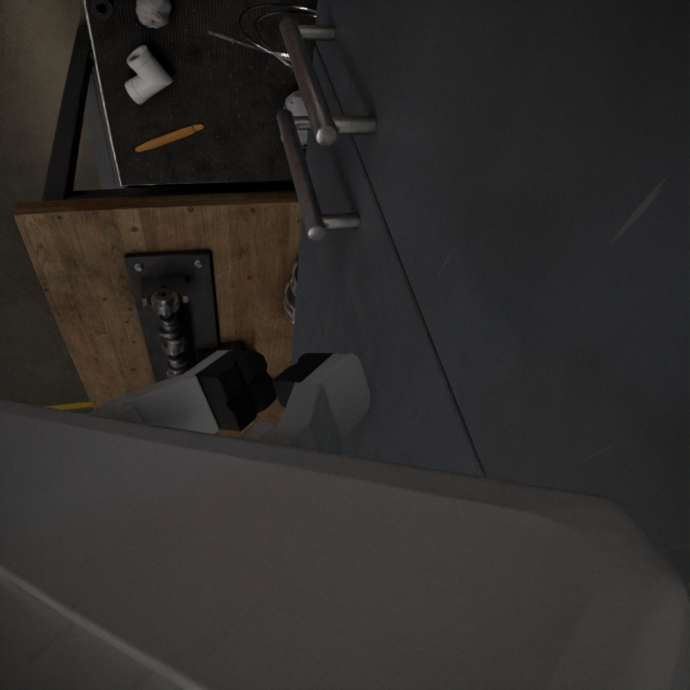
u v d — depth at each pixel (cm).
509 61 19.1
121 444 10.6
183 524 7.8
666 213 13.2
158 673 6.0
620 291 15.1
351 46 37.4
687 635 5.3
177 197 110.5
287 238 120.8
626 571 5.2
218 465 8.9
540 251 18.5
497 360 22.1
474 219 22.8
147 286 117.6
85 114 159.6
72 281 117.4
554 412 18.6
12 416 13.6
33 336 252.3
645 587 5.1
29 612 7.4
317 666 5.3
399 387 34.4
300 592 6.2
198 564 7.0
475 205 22.6
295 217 116.8
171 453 9.7
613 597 5.0
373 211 36.1
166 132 96.3
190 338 137.2
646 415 14.6
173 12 81.5
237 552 7.0
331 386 13.2
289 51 38.5
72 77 138.8
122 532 8.1
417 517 6.7
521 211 19.4
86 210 105.2
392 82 30.5
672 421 13.7
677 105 12.5
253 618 6.0
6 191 193.8
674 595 5.1
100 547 7.9
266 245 121.1
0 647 6.9
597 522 5.9
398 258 32.8
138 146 96.9
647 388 14.4
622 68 14.0
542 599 5.2
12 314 239.2
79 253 112.2
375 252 36.6
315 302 59.5
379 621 5.5
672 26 12.4
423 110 26.8
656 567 5.3
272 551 6.9
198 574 6.9
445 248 25.8
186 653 5.8
